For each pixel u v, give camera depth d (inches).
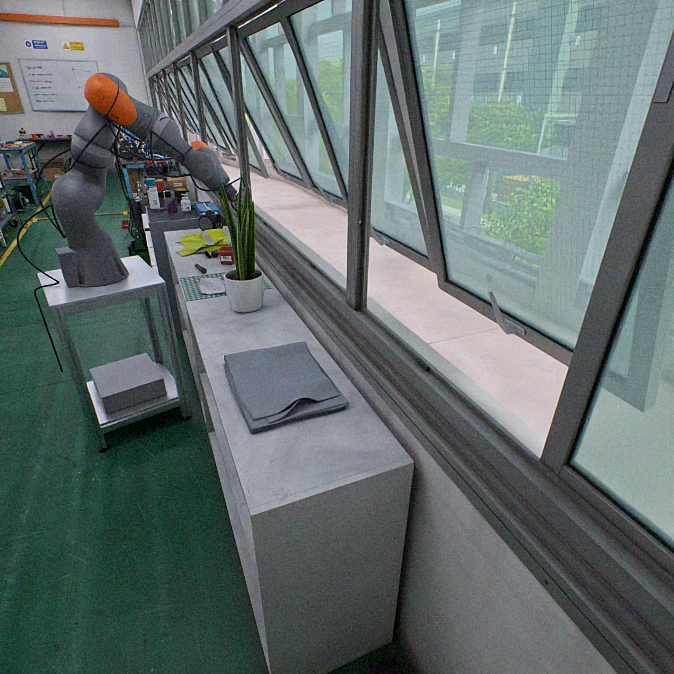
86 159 66.47
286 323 63.30
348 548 41.40
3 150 247.31
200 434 86.62
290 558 38.62
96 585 59.85
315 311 59.79
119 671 50.93
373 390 47.26
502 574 31.94
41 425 88.77
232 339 59.07
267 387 47.79
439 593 41.76
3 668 51.14
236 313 66.13
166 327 79.70
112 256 75.30
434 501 39.33
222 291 72.42
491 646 35.08
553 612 27.71
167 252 111.85
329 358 54.90
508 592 31.68
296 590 41.13
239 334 60.32
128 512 70.35
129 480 76.19
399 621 52.84
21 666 51.33
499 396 67.48
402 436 42.85
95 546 65.02
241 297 64.51
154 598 58.34
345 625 47.61
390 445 41.25
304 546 38.64
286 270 72.33
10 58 313.97
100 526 68.04
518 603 30.84
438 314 92.81
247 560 59.44
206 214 103.17
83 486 74.98
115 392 82.16
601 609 24.67
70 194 67.21
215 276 79.49
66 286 74.12
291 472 38.24
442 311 94.12
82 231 70.40
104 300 71.64
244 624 55.52
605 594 24.63
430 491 39.67
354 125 44.24
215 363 53.76
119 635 54.32
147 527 67.92
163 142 66.65
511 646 32.57
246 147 93.98
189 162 67.68
